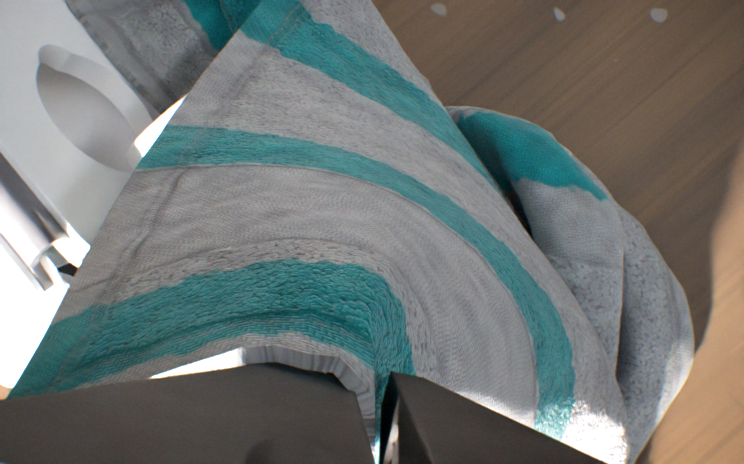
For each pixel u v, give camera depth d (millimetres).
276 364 134
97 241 188
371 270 154
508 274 217
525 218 328
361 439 109
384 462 135
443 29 334
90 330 159
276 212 179
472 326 183
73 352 155
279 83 266
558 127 335
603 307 301
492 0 335
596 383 256
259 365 132
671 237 336
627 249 321
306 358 130
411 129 276
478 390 183
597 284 300
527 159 306
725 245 337
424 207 209
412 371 157
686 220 337
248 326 140
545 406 225
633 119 337
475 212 239
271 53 278
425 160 257
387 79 295
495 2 335
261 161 212
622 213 324
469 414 129
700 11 339
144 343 147
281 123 241
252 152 218
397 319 151
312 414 114
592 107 336
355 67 291
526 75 335
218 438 99
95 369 147
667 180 337
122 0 318
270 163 210
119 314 160
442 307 173
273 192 191
